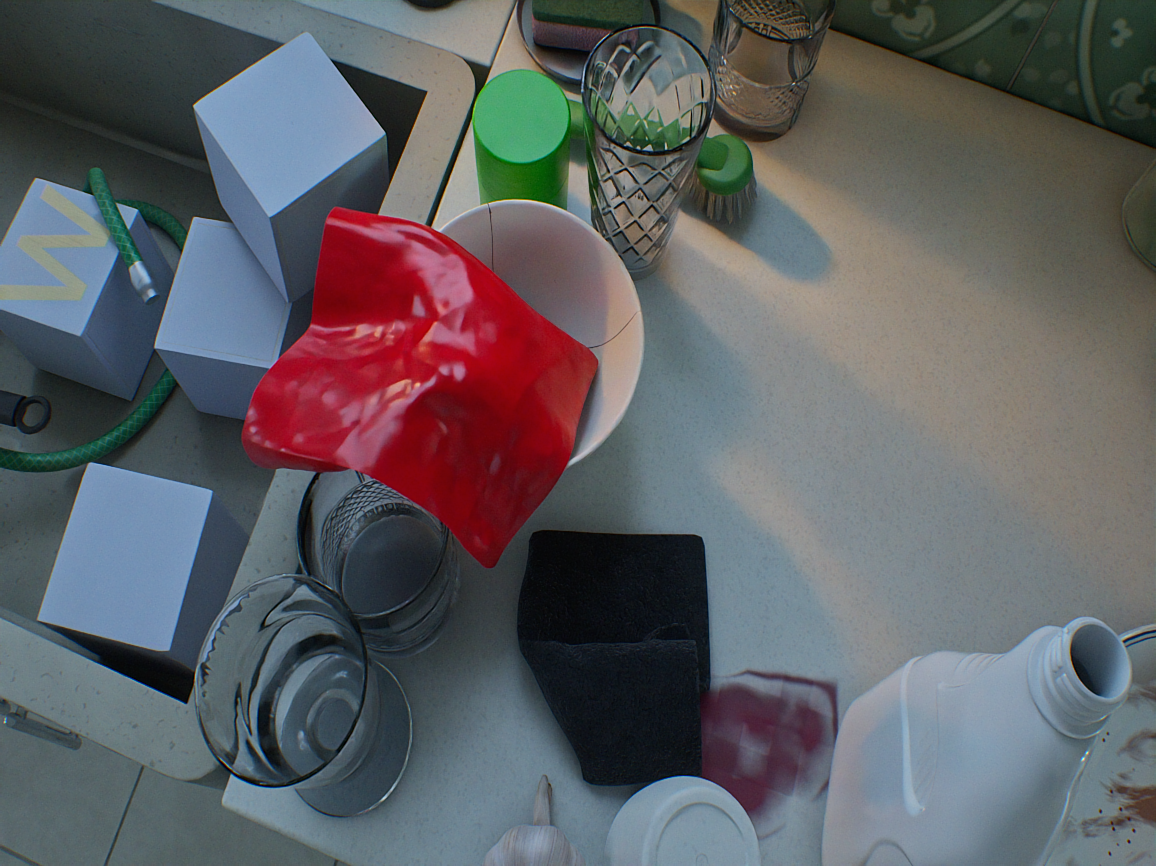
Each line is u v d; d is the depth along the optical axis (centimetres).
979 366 63.3
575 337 59.2
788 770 53.5
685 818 42.1
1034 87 71.0
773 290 64.5
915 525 59.1
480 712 53.9
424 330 50.8
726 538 58.2
